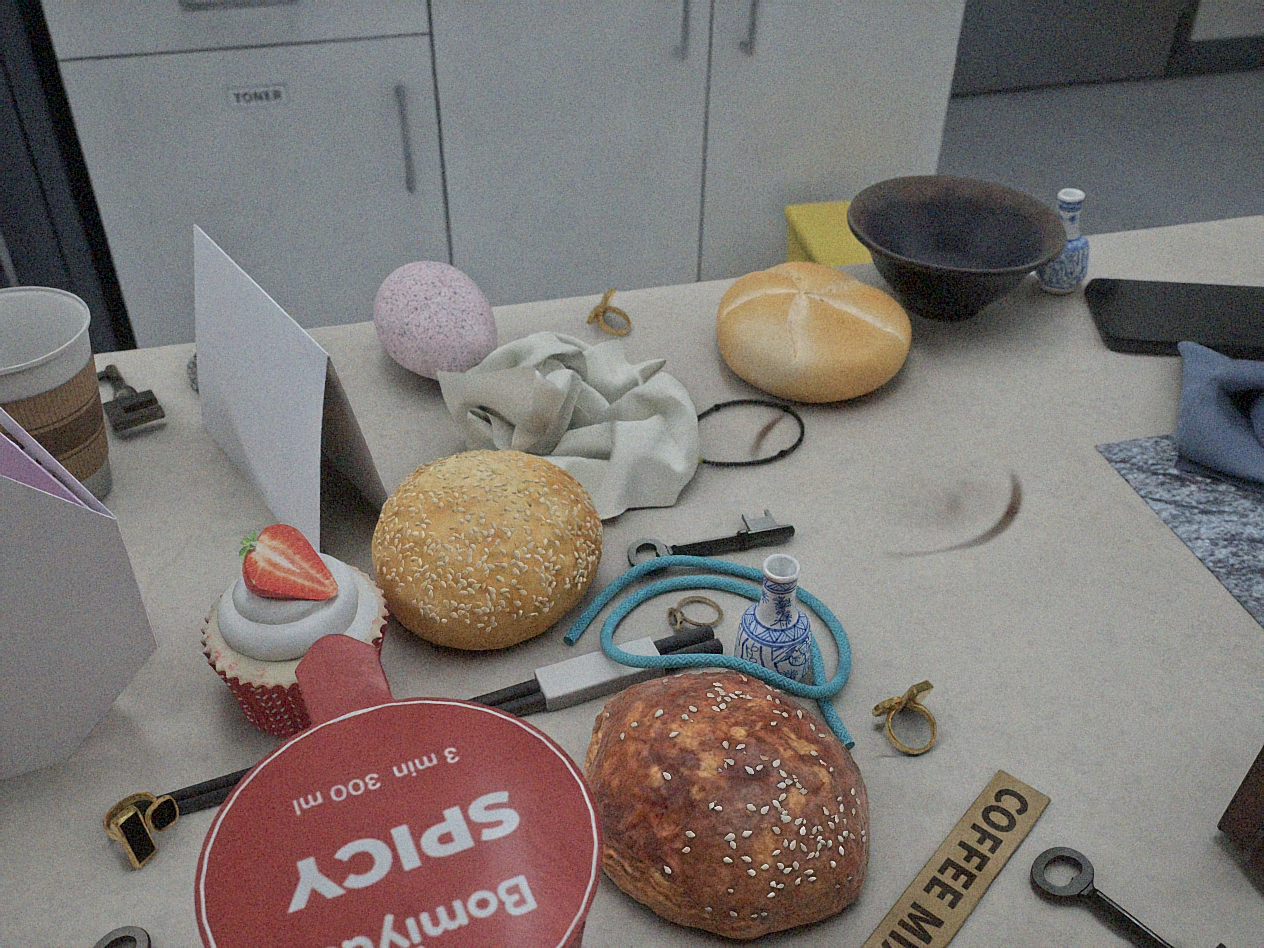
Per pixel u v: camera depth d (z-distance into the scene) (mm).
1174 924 409
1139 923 401
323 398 494
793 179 1821
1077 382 666
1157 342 685
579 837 307
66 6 1438
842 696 487
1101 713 481
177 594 529
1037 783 454
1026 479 598
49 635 424
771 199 1832
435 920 288
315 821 310
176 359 676
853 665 500
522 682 484
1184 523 572
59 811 441
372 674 347
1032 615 524
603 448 590
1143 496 587
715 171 1780
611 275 1842
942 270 654
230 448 600
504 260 1782
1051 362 682
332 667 347
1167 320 701
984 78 2930
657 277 1864
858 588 536
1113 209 2470
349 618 452
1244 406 617
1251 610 526
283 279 1714
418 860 301
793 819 395
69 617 423
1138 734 473
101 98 1510
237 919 288
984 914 411
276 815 311
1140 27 2952
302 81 1557
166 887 417
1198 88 3004
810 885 392
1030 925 408
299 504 540
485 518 488
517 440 572
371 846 304
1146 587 538
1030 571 546
